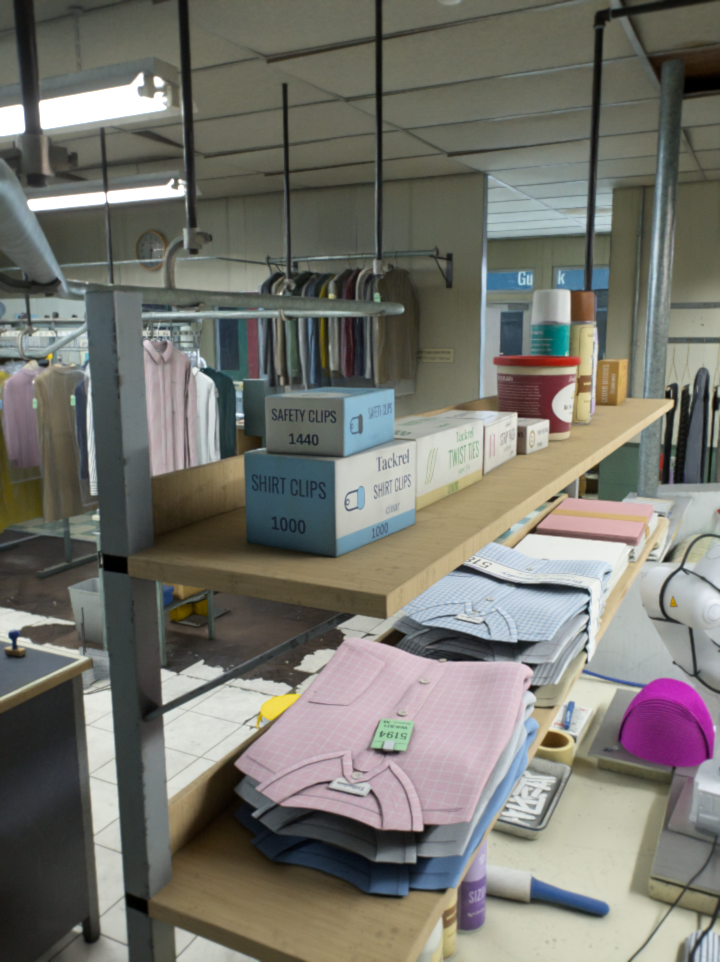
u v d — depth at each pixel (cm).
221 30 261.9
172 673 441.7
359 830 72.1
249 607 546.7
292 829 72.5
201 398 549.4
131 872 68.8
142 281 644.0
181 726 382.4
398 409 562.3
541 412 123.9
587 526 175.8
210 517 75.1
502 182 542.6
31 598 568.7
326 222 563.3
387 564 60.0
